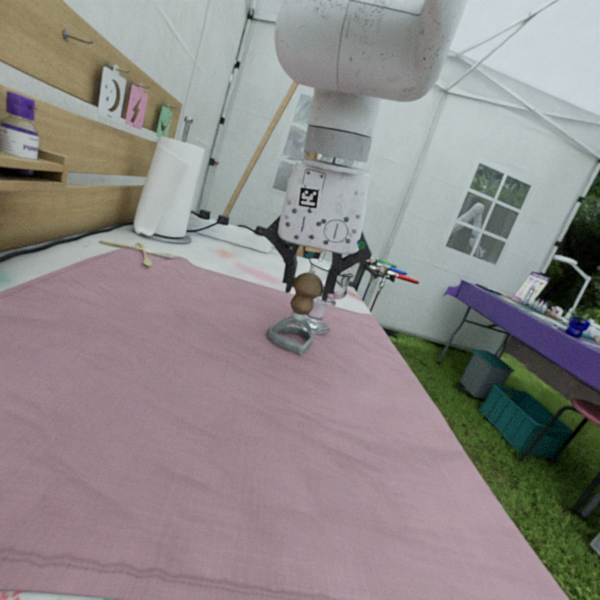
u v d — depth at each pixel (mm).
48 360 260
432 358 2711
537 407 1895
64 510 159
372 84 242
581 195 2432
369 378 420
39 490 164
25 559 137
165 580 145
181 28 1169
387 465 271
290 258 411
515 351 3811
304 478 233
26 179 354
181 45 1217
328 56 232
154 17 969
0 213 403
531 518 1221
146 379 284
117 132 628
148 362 308
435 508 237
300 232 385
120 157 673
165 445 222
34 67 390
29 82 609
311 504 212
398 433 322
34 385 230
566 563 1075
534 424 1613
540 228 2539
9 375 231
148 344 337
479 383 2122
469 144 2316
